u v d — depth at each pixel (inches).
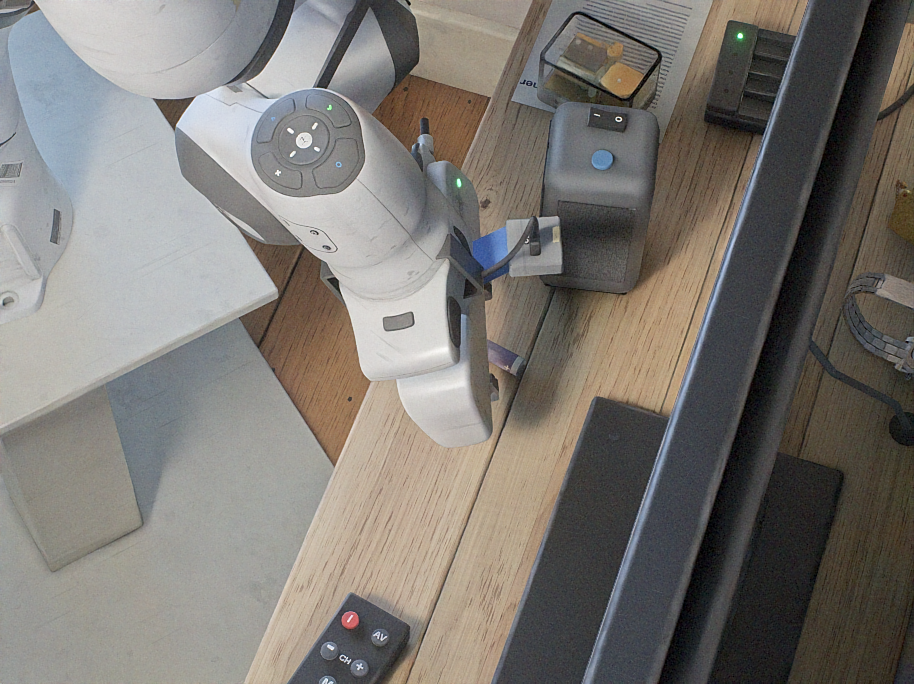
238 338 82.27
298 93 47.42
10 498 78.47
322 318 83.39
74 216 61.08
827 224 41.20
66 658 75.18
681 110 63.63
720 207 61.78
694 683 36.19
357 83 50.12
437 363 50.63
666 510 34.81
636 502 56.06
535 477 57.03
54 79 63.69
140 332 59.07
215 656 75.31
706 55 64.75
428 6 86.00
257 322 83.24
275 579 76.92
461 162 87.48
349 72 49.90
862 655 54.48
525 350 59.11
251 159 47.25
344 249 48.34
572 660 53.68
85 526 75.40
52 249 59.82
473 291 52.17
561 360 58.97
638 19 65.40
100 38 39.39
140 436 79.93
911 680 51.26
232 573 77.02
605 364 58.92
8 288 59.30
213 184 49.64
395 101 89.08
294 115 47.15
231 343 82.14
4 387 58.07
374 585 55.28
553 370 58.79
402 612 54.89
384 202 47.60
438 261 50.55
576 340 59.32
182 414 80.46
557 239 52.16
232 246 60.63
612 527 55.67
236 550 77.51
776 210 38.01
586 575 54.93
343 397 81.53
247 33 42.02
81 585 76.67
